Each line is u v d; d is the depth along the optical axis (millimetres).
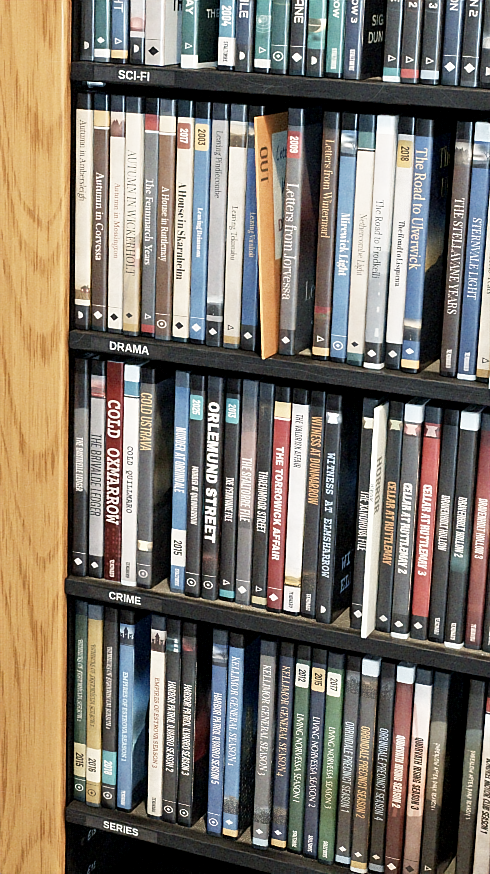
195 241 1219
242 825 1336
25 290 1266
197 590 1286
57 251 1247
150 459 1273
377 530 1214
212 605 1276
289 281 1200
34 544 1317
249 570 1269
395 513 1210
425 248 1153
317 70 1150
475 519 1188
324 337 1198
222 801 1326
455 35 1113
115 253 1246
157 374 1258
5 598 1340
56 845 1379
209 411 1246
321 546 1234
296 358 1208
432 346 1200
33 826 1384
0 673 1360
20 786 1379
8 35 1221
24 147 1238
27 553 1322
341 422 1206
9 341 1282
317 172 1205
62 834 1379
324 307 1193
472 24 1107
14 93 1230
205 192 1206
